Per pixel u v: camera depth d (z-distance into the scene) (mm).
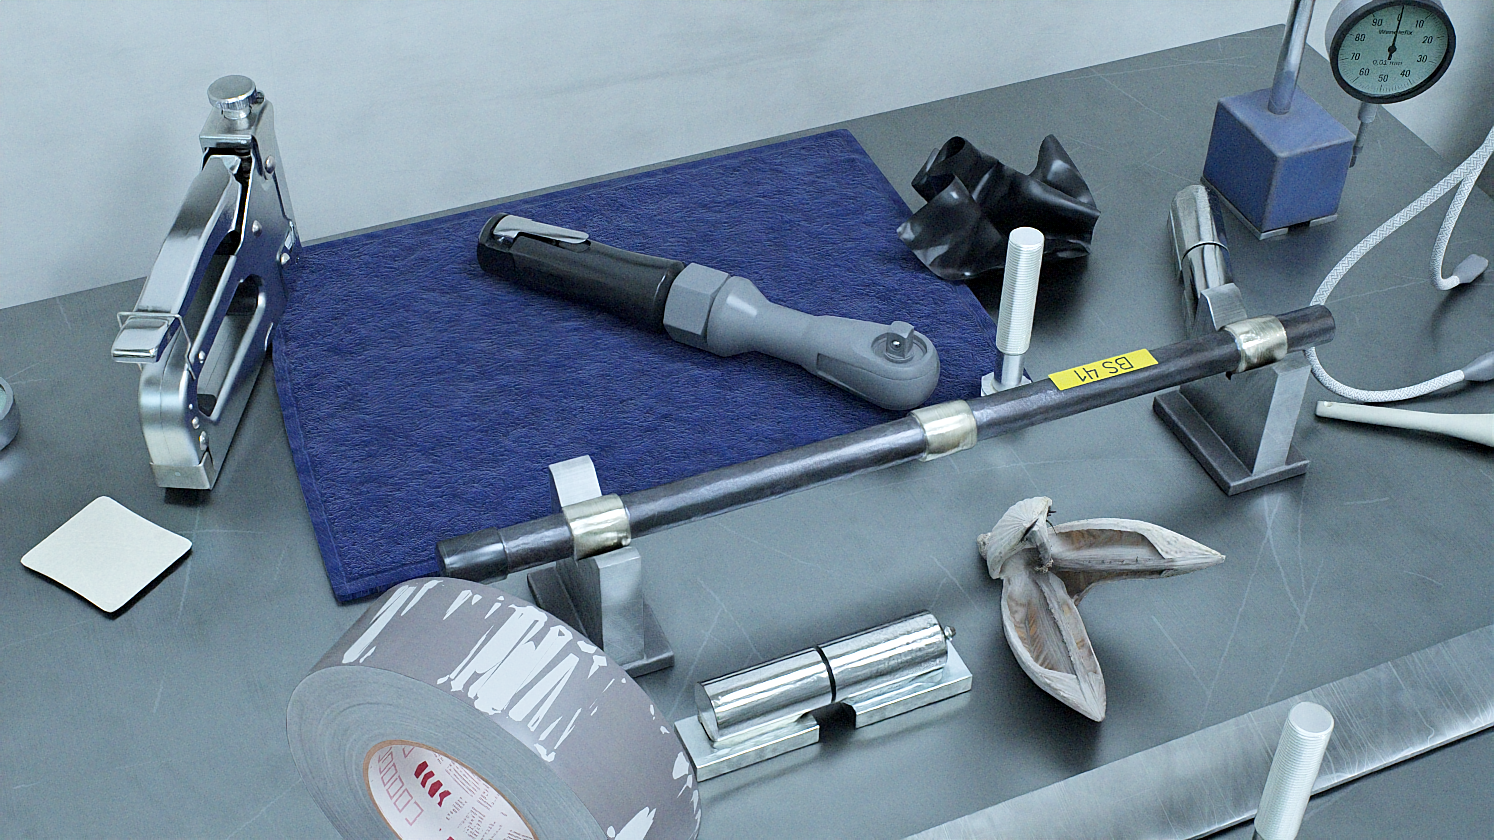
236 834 761
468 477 906
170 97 1031
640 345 979
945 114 1147
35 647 831
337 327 986
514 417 938
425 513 888
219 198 904
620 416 939
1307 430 945
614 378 960
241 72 1038
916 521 895
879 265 1031
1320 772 782
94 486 904
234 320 956
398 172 1117
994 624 848
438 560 789
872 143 1124
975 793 781
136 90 1021
